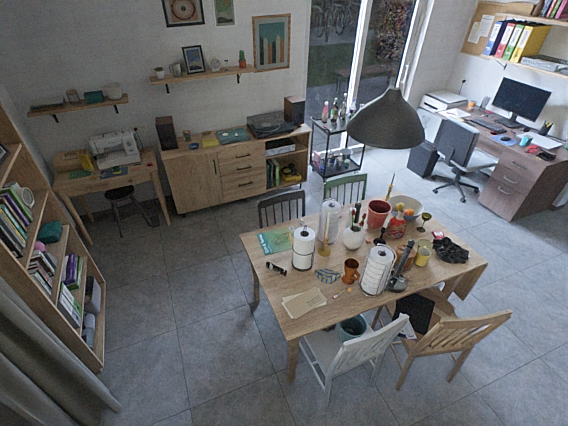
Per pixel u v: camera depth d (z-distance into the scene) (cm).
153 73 288.3
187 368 222.4
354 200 368.2
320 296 178.3
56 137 290.9
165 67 288.9
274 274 191.8
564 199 338.1
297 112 334.2
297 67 335.4
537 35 304.9
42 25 240.4
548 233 319.4
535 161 289.4
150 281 282.6
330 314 169.9
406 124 137.9
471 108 377.5
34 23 238.1
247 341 237.0
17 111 266.7
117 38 262.5
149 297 269.4
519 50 311.4
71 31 248.9
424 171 394.2
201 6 269.3
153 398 207.8
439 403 202.0
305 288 183.4
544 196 321.8
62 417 162.3
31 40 243.3
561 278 275.9
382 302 175.0
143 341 238.7
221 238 323.5
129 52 271.6
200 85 310.0
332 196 375.1
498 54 330.8
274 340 237.2
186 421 197.1
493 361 221.8
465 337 173.4
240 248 312.0
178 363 225.3
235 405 203.6
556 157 292.9
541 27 300.6
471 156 352.1
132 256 306.6
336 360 155.4
